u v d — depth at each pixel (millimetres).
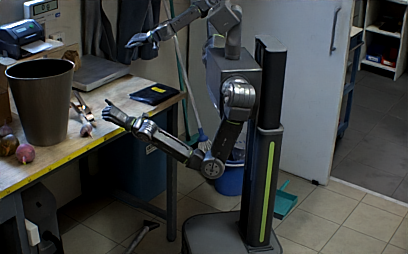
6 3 2530
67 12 2879
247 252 2631
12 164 2045
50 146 2175
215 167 2223
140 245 3027
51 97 2075
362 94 4937
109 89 2670
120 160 3225
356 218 3306
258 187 2480
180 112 4065
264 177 2453
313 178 3624
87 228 3133
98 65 2808
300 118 3514
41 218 2633
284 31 3347
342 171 3777
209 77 2364
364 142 4150
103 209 3301
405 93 5010
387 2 5539
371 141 4168
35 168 2029
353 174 3747
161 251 2992
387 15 5594
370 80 5240
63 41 2869
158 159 3323
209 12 2198
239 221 2796
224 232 2761
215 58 2268
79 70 2744
